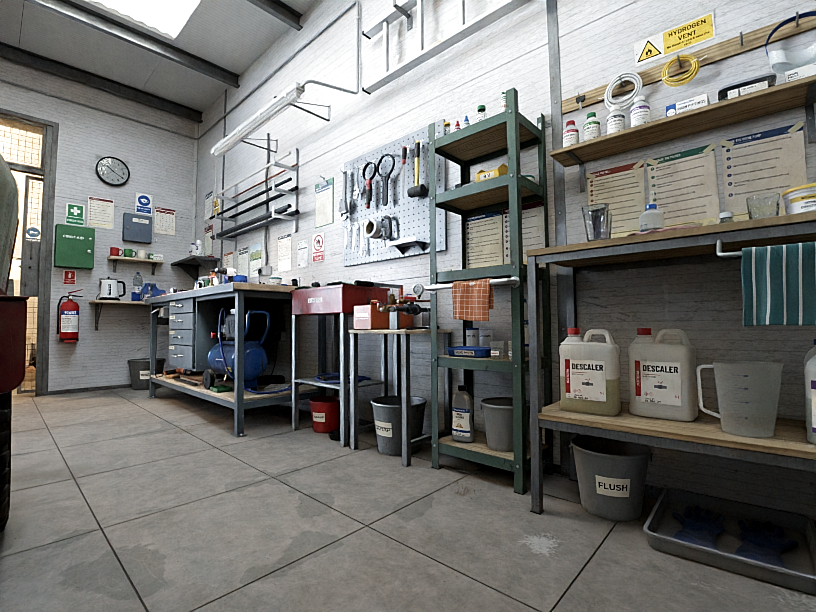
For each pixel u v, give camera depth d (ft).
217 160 13.986
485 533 3.922
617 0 5.078
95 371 12.708
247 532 3.956
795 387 3.845
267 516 4.300
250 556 3.534
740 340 4.161
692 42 4.497
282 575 3.261
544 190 5.621
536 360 4.384
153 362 11.533
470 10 6.689
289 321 10.339
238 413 7.492
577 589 3.042
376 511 4.420
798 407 3.824
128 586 3.077
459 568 3.351
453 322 6.764
